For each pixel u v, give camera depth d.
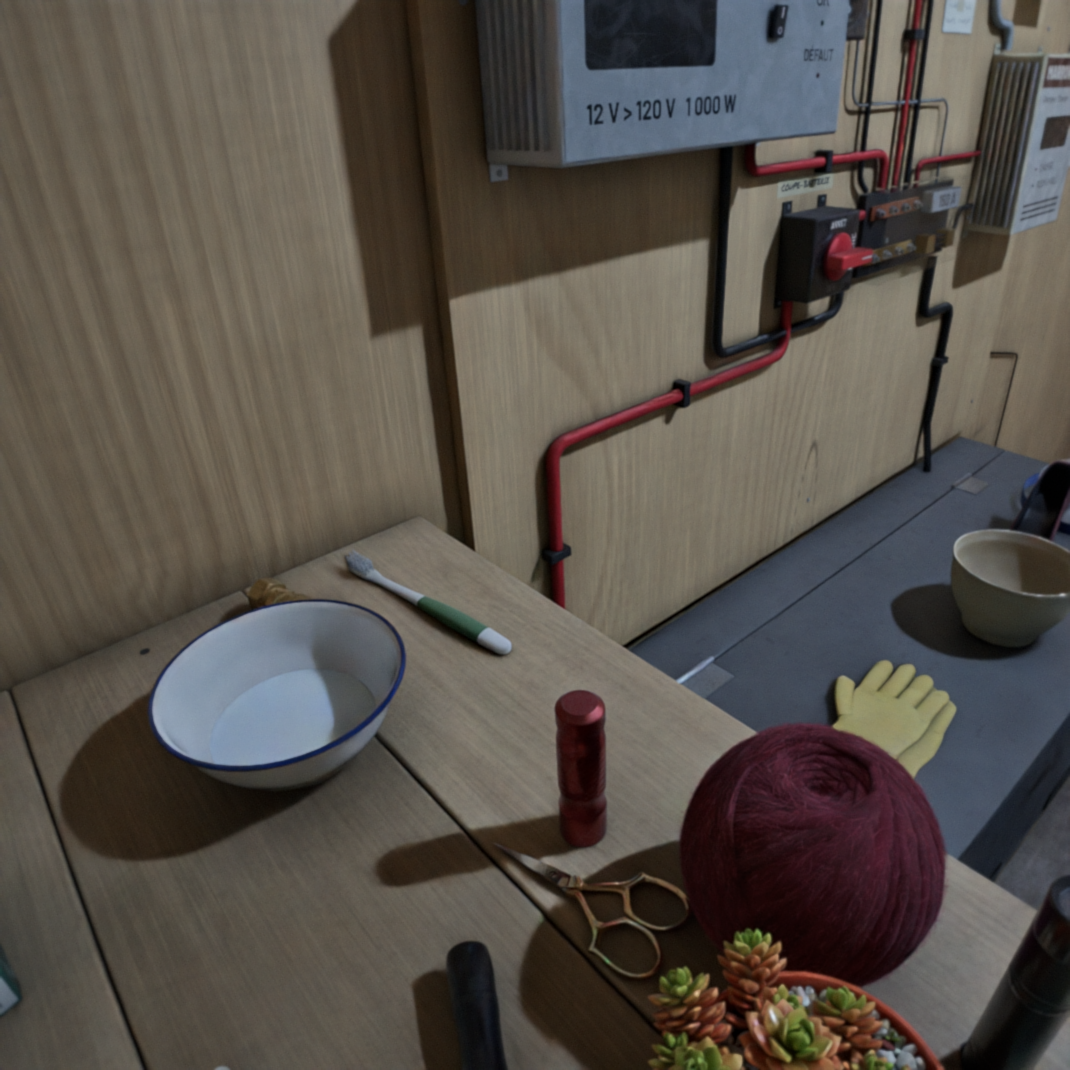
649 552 0.990
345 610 0.521
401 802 0.448
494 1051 0.309
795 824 0.305
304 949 0.371
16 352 0.486
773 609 1.094
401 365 0.678
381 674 0.503
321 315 0.613
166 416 0.564
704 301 0.880
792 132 0.725
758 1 0.634
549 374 0.768
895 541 1.228
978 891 0.375
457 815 0.438
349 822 0.437
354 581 0.651
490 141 0.614
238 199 0.540
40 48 0.434
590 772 0.386
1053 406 1.986
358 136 0.578
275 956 0.368
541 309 0.731
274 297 0.584
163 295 0.532
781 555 1.212
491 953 0.366
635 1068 0.317
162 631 0.604
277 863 0.415
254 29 0.504
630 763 0.464
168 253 0.524
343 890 0.399
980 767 0.826
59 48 0.440
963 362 1.431
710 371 0.934
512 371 0.737
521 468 0.791
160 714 0.443
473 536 0.784
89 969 0.364
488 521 0.788
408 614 0.607
